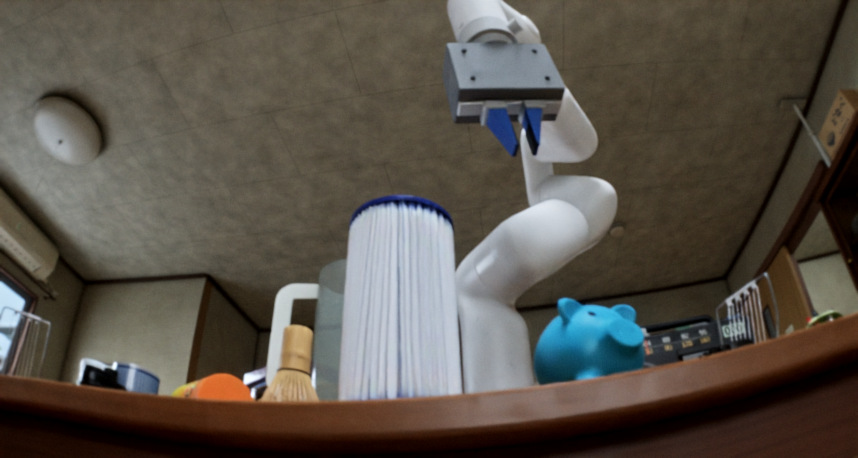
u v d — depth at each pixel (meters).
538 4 1.911
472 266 0.722
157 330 3.172
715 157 2.625
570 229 0.734
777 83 2.178
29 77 1.936
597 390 0.301
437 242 0.464
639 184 2.796
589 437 0.327
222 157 2.516
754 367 0.285
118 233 3.013
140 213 2.852
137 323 3.229
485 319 0.675
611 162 2.647
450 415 0.307
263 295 3.658
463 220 3.003
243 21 1.905
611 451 0.317
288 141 2.455
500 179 2.731
